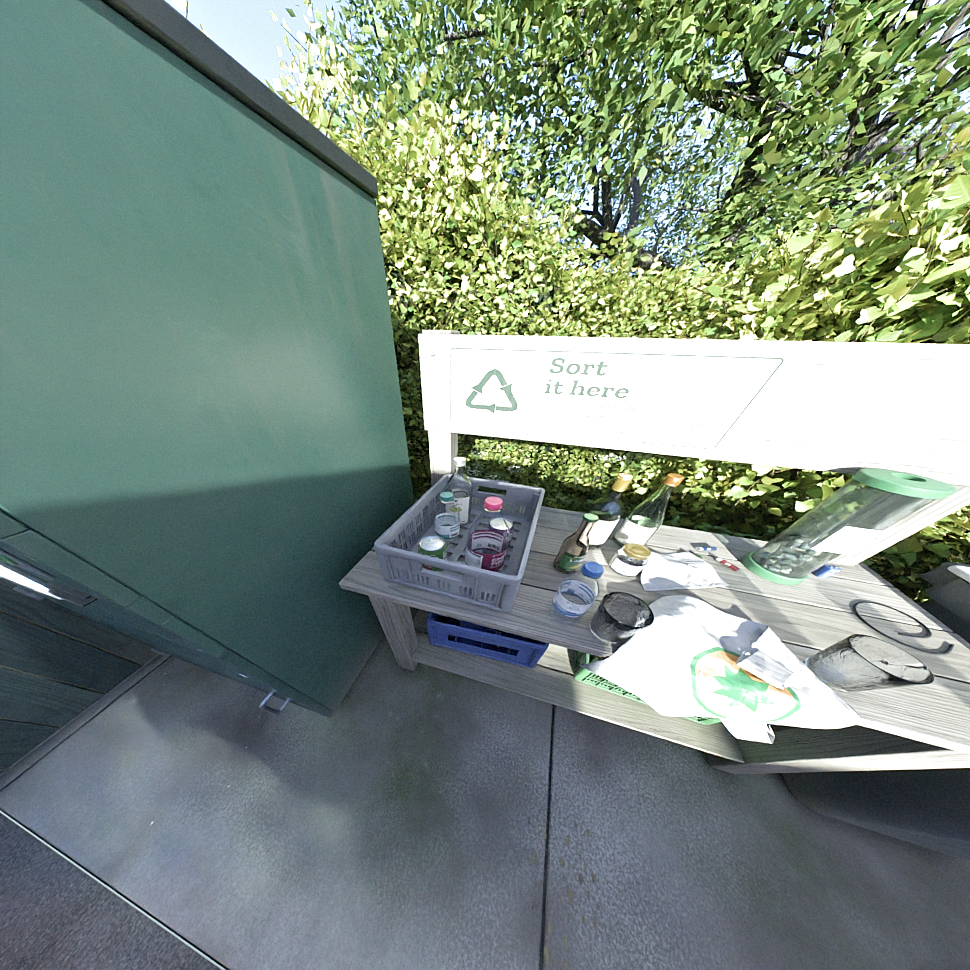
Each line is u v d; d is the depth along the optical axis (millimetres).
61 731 953
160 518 364
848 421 516
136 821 781
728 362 506
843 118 1683
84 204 251
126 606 354
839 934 652
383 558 582
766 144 2192
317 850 744
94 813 793
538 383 620
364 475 777
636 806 826
